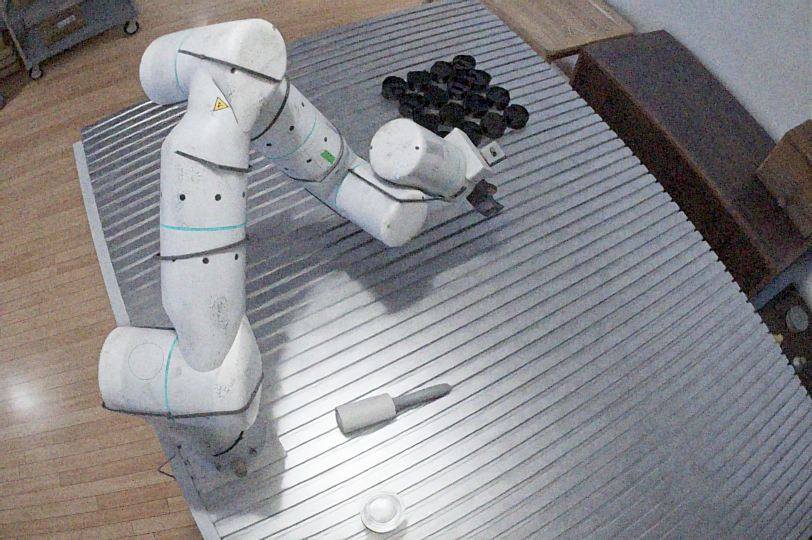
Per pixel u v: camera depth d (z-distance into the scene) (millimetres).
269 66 586
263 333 1123
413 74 1459
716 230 1473
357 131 1384
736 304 1221
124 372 626
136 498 1717
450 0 1680
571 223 1302
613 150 1421
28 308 2008
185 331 619
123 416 1850
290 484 988
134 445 1805
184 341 628
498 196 1313
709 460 1048
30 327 1971
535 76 1525
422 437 1046
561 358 1135
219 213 593
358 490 992
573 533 969
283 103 708
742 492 1006
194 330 616
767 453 1048
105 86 2614
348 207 904
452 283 1214
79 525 1638
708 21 1585
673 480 1020
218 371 635
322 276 1191
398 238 895
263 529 944
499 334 1153
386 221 857
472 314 1170
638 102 1543
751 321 1202
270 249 1212
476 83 1446
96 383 1896
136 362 630
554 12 1888
